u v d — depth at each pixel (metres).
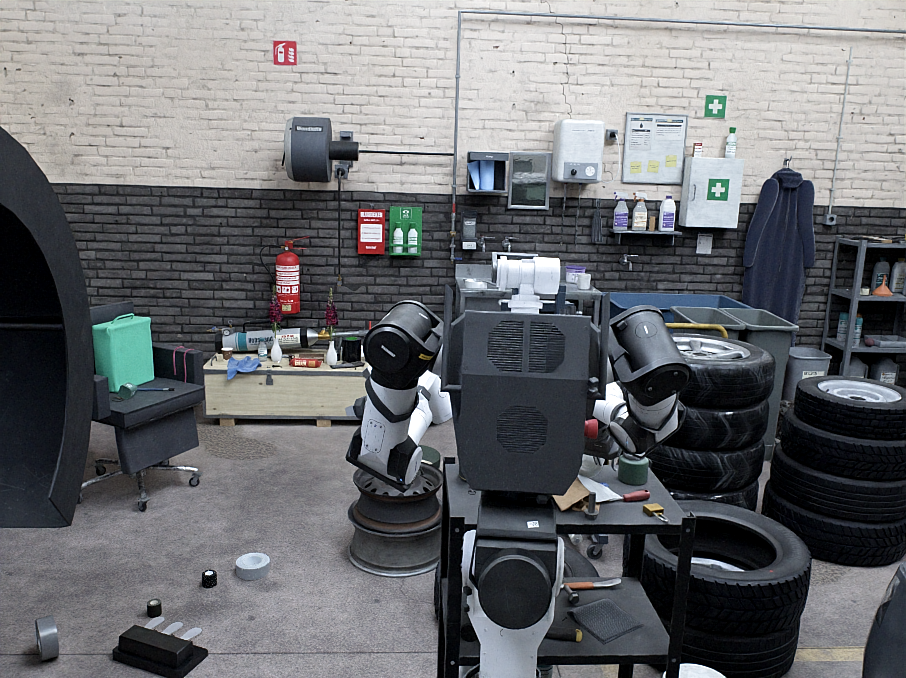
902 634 1.634
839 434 3.314
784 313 5.453
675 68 5.108
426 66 5.011
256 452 4.393
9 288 2.062
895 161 5.328
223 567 3.161
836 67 5.167
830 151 5.289
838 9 5.083
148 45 4.885
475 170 5.043
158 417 3.635
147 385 3.858
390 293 5.322
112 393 3.713
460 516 1.874
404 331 1.302
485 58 5.021
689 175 5.135
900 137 5.293
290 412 4.799
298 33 4.921
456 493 2.003
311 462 4.276
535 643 1.389
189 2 4.843
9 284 2.058
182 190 5.090
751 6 5.047
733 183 5.147
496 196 5.222
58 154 4.996
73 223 5.101
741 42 5.093
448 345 1.293
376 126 5.076
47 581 3.015
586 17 4.935
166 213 5.117
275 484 3.975
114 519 3.540
